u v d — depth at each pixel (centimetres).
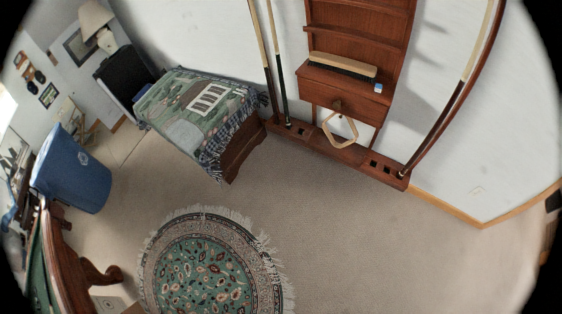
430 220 90.5
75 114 179.7
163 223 119.4
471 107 41.9
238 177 130.3
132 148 168.5
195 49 113.5
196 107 103.5
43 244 35.1
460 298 56.0
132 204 133.0
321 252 96.9
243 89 103.0
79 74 120.4
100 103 161.7
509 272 42.7
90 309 40.8
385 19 42.0
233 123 104.0
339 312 76.6
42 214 45.6
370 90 56.8
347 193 111.9
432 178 81.8
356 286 82.8
